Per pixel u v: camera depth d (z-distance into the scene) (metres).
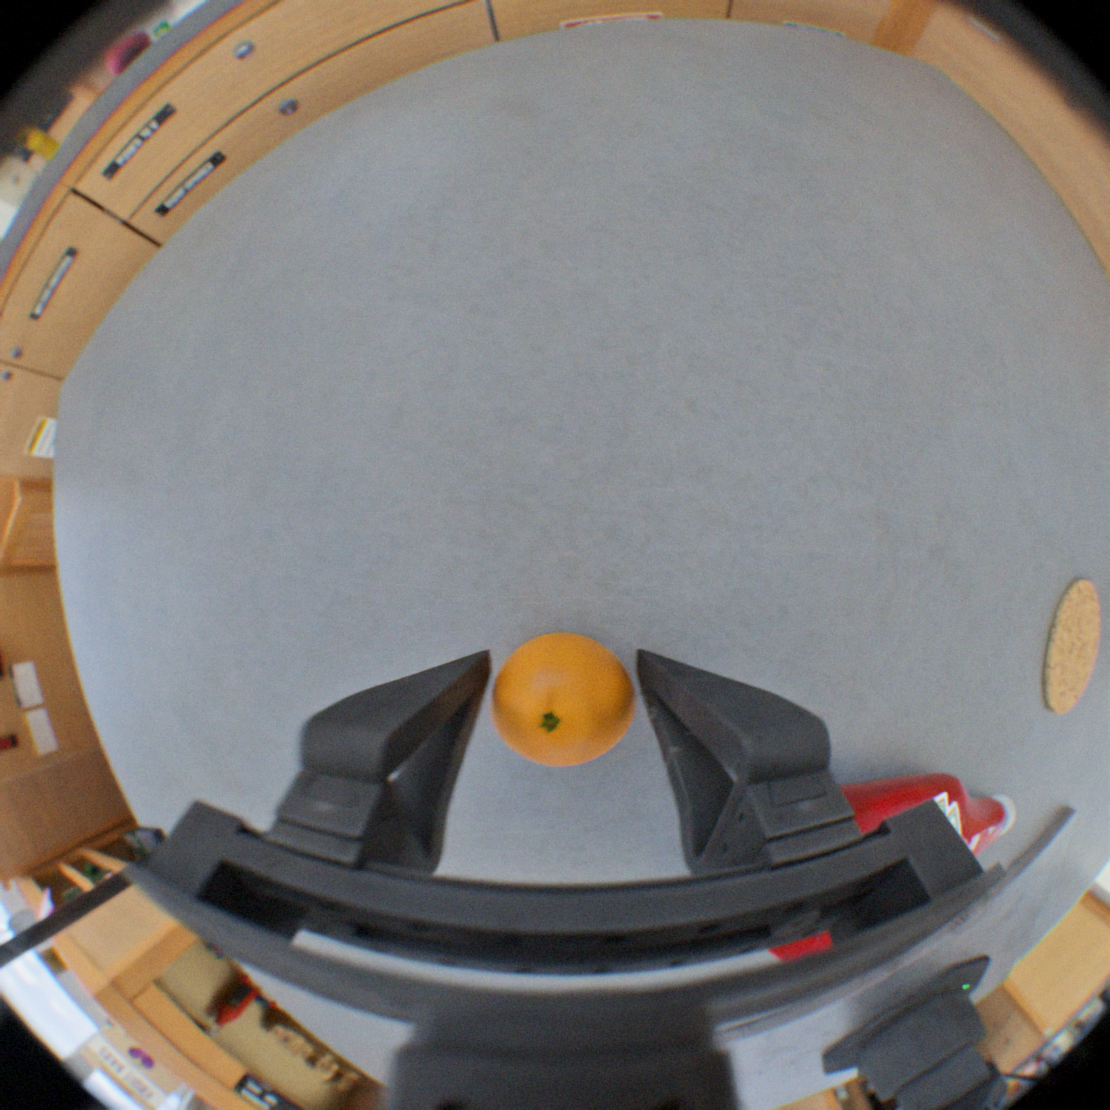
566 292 0.164
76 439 0.213
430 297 0.171
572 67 0.164
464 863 0.169
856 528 0.151
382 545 0.172
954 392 0.143
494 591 0.167
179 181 0.242
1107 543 0.121
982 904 0.118
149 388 0.195
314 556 0.176
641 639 0.161
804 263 0.152
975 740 0.140
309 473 0.176
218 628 0.184
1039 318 0.129
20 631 0.539
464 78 0.172
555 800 0.164
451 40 0.240
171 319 0.195
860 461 0.151
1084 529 0.127
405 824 0.070
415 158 0.174
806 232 0.152
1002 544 0.140
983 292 0.137
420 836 0.084
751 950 0.050
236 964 0.333
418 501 0.170
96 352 0.213
